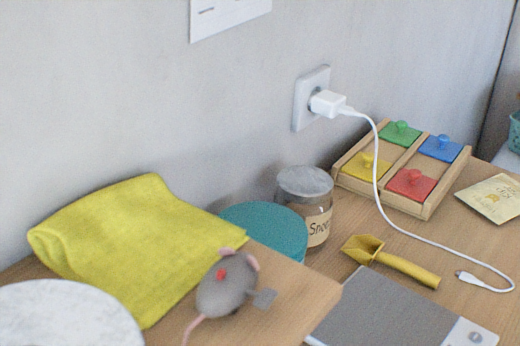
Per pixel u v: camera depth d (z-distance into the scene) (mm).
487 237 878
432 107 1471
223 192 771
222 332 464
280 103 809
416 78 1274
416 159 1004
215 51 643
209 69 647
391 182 928
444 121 1632
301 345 687
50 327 431
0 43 420
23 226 506
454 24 1373
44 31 449
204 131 683
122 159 583
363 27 943
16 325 430
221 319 475
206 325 469
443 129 1656
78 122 516
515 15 1902
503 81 2025
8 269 504
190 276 509
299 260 684
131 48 536
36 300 453
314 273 527
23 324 431
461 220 911
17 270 504
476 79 1790
